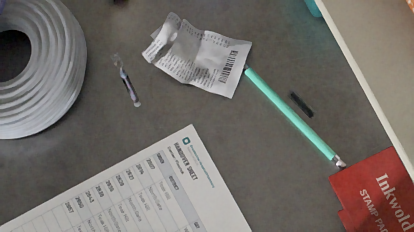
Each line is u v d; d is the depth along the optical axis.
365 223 1.104
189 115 1.155
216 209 1.119
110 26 1.189
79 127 1.149
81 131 1.147
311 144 1.147
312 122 1.155
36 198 1.121
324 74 1.174
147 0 1.201
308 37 1.189
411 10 0.787
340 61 1.180
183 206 1.120
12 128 1.102
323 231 1.115
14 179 1.127
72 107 1.156
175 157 1.138
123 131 1.148
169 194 1.124
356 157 1.143
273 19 1.195
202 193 1.125
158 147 1.141
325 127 1.154
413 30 0.782
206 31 1.186
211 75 1.170
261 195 1.127
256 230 1.114
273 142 1.147
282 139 1.148
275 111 1.159
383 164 1.126
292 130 1.152
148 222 1.113
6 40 1.181
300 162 1.140
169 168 1.133
